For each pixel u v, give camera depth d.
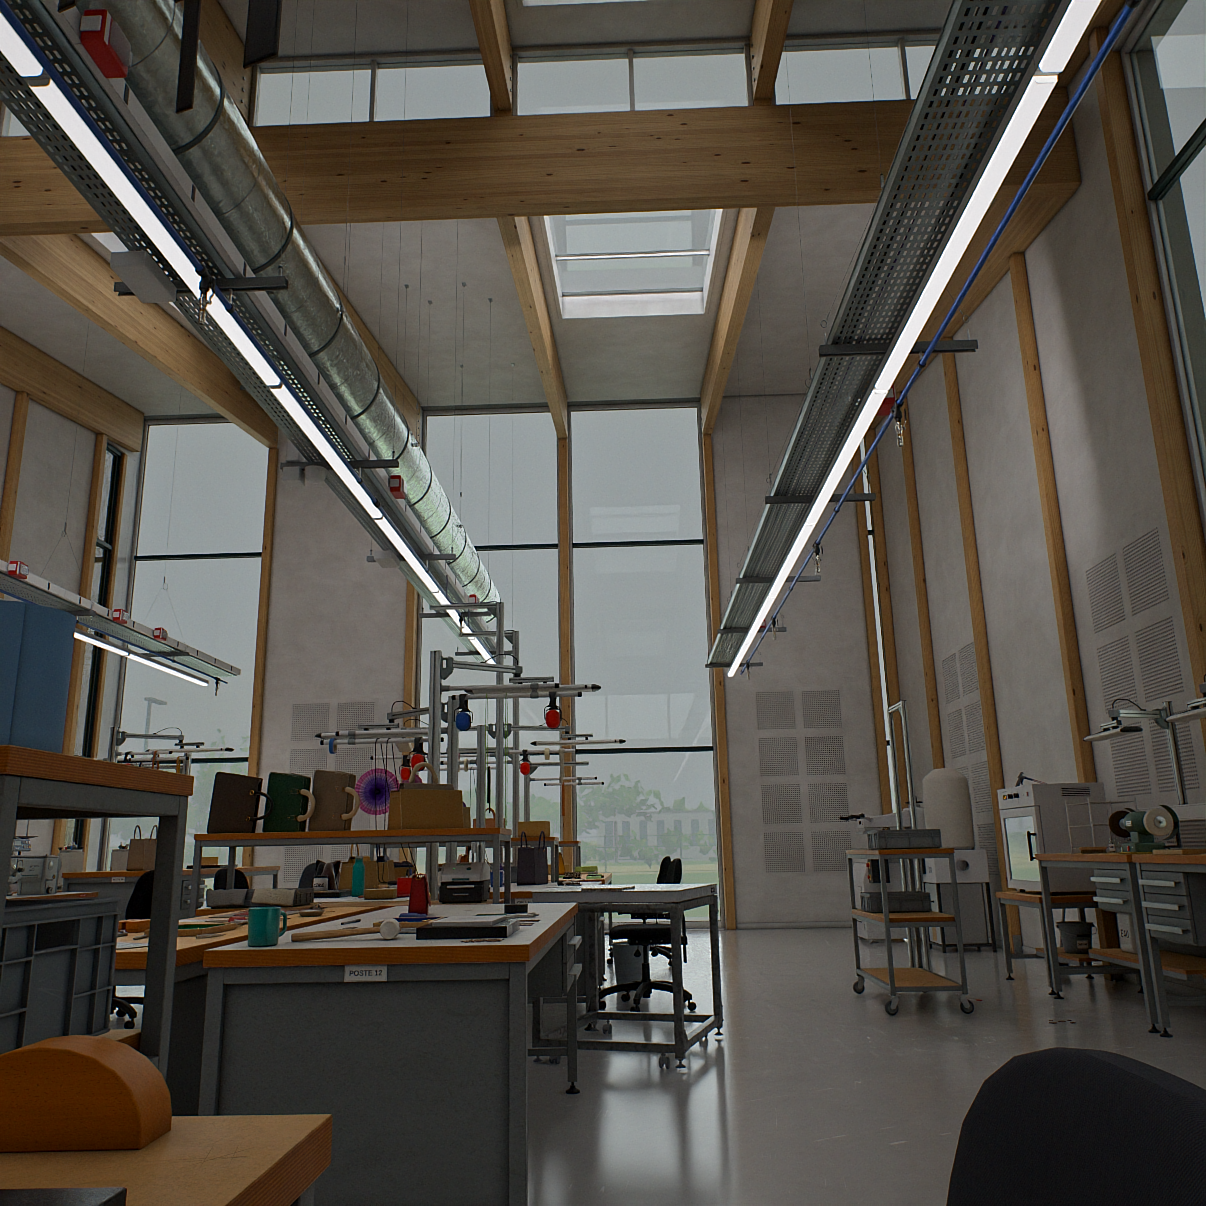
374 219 7.831
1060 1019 5.726
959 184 3.459
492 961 2.450
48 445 12.263
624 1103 4.030
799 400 14.302
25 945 1.116
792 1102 3.989
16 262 8.413
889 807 12.808
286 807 4.866
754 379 13.656
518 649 9.651
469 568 10.656
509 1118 2.374
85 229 7.879
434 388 13.700
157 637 10.478
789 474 6.116
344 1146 2.387
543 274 10.242
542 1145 3.475
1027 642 8.858
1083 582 7.731
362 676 13.543
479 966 2.458
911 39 8.001
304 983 2.479
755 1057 4.862
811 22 7.844
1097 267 7.361
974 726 10.300
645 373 13.306
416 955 2.459
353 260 9.825
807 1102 3.984
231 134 4.324
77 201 7.819
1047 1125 0.521
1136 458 6.875
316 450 5.973
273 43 0.727
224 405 12.453
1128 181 6.796
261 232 4.819
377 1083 2.418
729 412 14.293
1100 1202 0.462
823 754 13.090
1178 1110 0.419
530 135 7.828
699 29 7.892
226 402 12.518
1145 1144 0.432
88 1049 0.808
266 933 2.548
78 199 7.823
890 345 4.457
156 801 1.315
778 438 14.173
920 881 7.796
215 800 4.830
